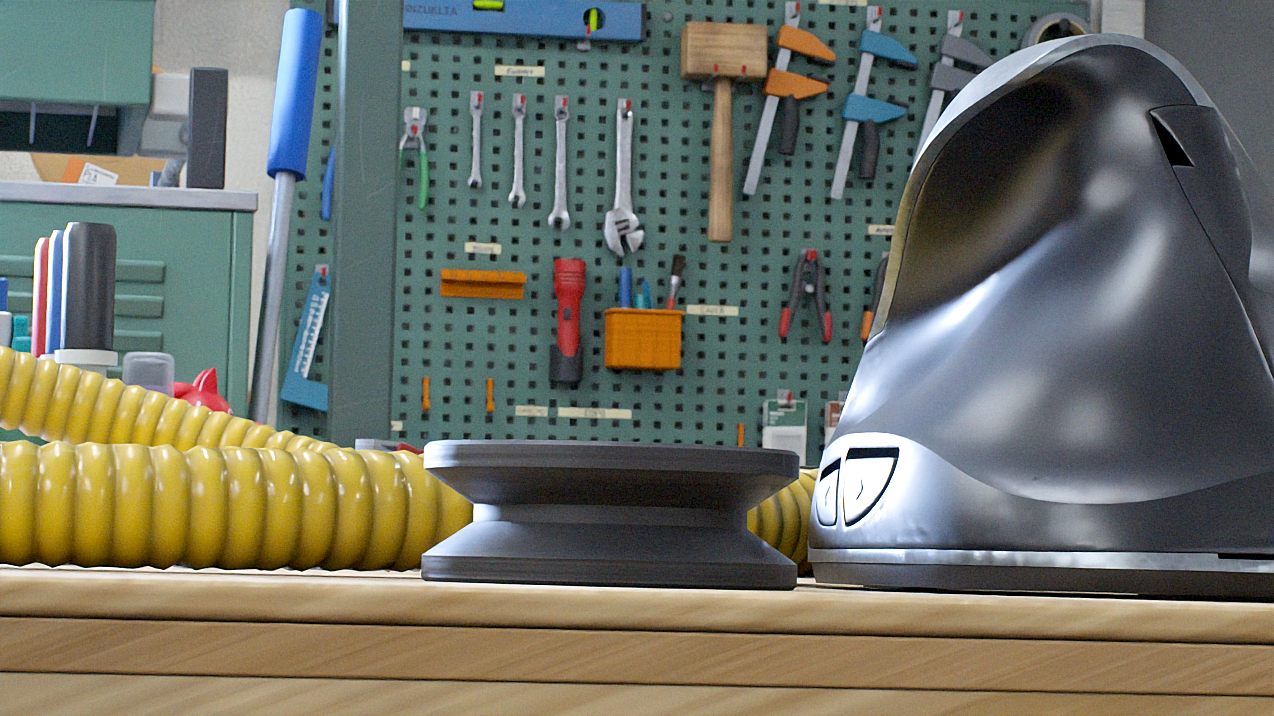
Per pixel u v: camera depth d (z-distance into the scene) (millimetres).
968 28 4965
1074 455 407
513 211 4832
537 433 4821
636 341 4790
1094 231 432
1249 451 405
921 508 416
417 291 4802
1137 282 419
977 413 418
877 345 481
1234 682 352
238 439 671
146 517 427
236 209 1980
